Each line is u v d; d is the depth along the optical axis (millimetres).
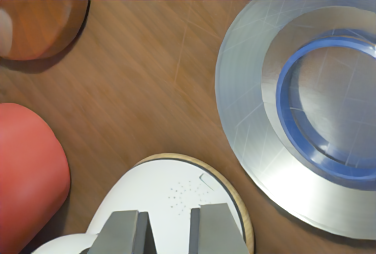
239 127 388
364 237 362
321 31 354
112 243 153
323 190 379
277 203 384
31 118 480
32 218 454
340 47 352
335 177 377
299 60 366
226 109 386
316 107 370
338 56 354
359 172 362
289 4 353
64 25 428
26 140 463
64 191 486
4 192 432
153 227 381
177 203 391
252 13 359
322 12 351
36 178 456
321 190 380
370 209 365
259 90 384
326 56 357
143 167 417
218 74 379
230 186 410
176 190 396
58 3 422
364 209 367
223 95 383
